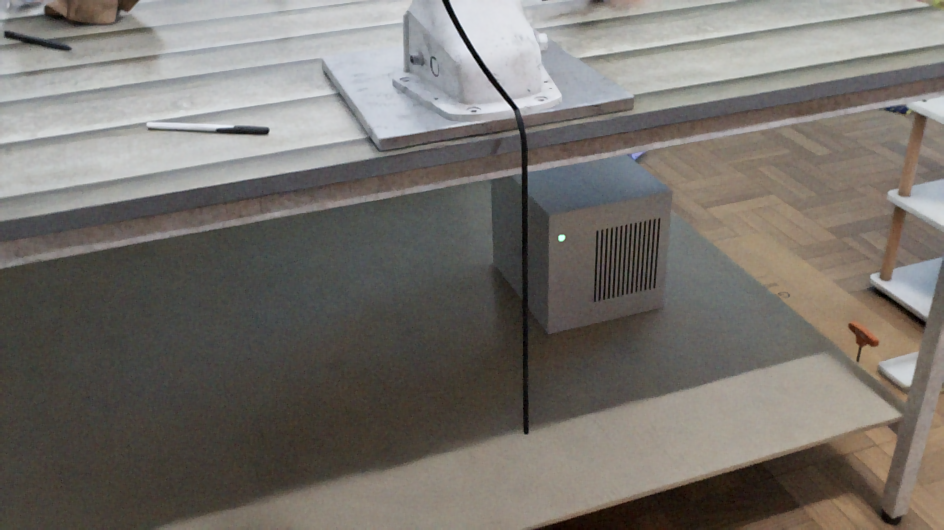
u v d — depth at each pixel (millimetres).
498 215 1969
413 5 1091
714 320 1847
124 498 1473
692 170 2988
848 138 3167
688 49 1264
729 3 1454
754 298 1911
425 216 2274
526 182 1012
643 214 1764
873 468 1799
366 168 987
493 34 1030
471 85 1025
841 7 1414
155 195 925
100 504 1463
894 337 2155
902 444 1595
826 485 1764
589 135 1061
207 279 2049
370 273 2048
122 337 1864
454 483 1477
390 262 2087
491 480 1480
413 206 2323
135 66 1279
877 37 1282
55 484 1505
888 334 2166
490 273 2031
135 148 1028
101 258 2146
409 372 1733
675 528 1684
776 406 1614
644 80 1163
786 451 1521
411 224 2241
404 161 998
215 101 1149
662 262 1835
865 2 1433
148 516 1437
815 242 2562
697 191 2857
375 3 1523
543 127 1042
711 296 1923
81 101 1165
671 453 1520
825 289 2341
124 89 1199
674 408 1618
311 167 969
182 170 973
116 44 1372
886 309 2268
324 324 1880
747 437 1548
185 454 1557
